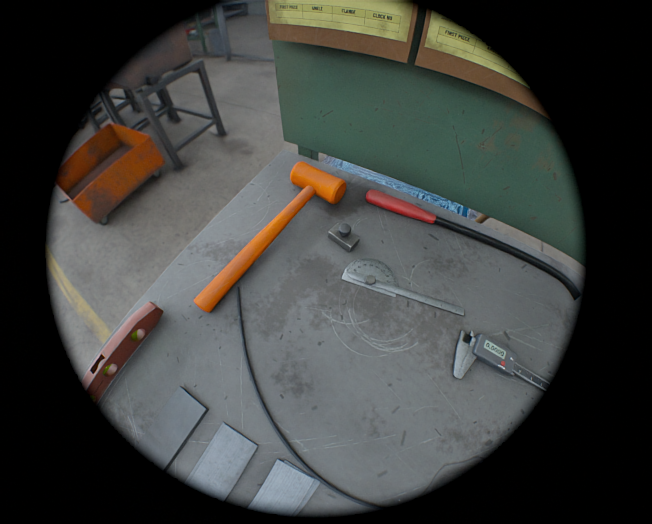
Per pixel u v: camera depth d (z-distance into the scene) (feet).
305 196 1.441
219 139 6.818
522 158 1.041
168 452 0.822
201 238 1.406
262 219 1.479
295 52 1.200
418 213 1.424
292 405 0.960
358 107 1.300
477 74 0.821
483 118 1.010
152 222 5.198
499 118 0.968
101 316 4.030
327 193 1.435
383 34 0.879
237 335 1.114
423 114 1.151
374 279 1.225
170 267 1.304
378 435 0.896
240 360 1.055
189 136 5.967
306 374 1.026
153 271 4.545
